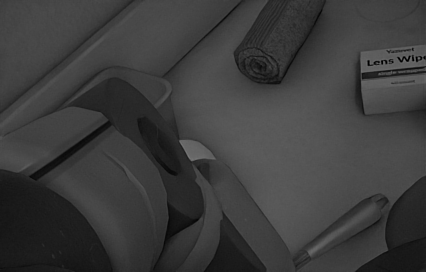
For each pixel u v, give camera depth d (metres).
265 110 0.738
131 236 0.068
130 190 0.073
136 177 0.076
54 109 0.709
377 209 0.586
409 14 0.796
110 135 0.080
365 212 0.582
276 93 0.754
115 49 0.750
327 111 0.714
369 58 0.702
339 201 0.625
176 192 0.090
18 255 0.051
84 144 0.072
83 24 0.732
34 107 0.689
